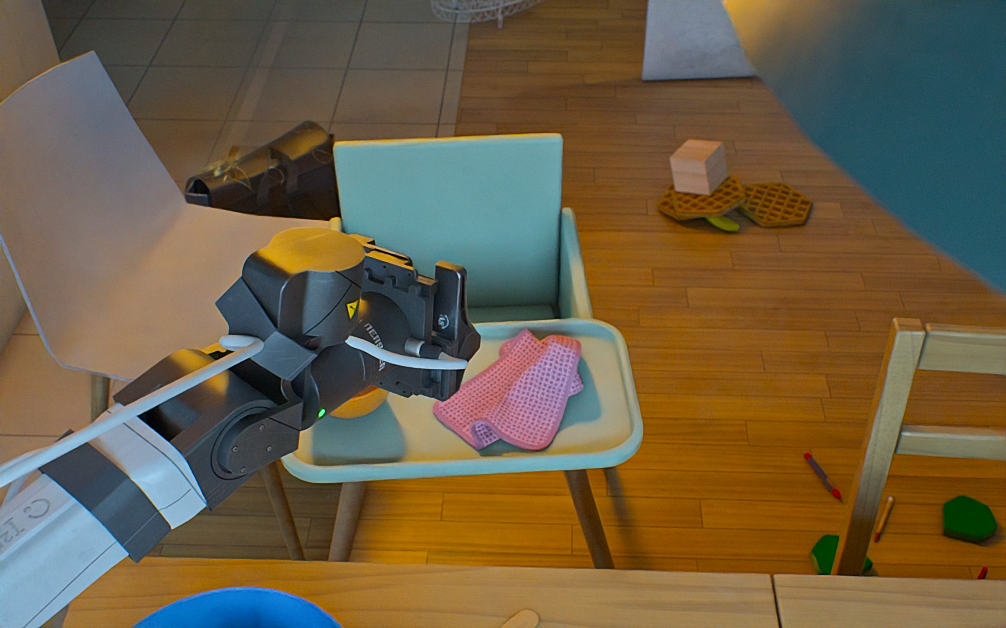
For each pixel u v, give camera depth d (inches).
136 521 24.36
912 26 8.98
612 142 121.53
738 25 10.61
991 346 49.00
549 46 137.32
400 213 64.44
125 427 24.90
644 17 142.78
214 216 81.42
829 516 83.94
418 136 122.59
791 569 80.45
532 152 62.28
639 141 121.65
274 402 26.68
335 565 45.41
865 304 101.68
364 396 50.50
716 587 44.55
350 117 125.53
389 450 51.27
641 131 123.12
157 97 128.91
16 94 68.71
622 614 43.65
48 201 71.57
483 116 125.55
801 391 93.60
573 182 116.03
